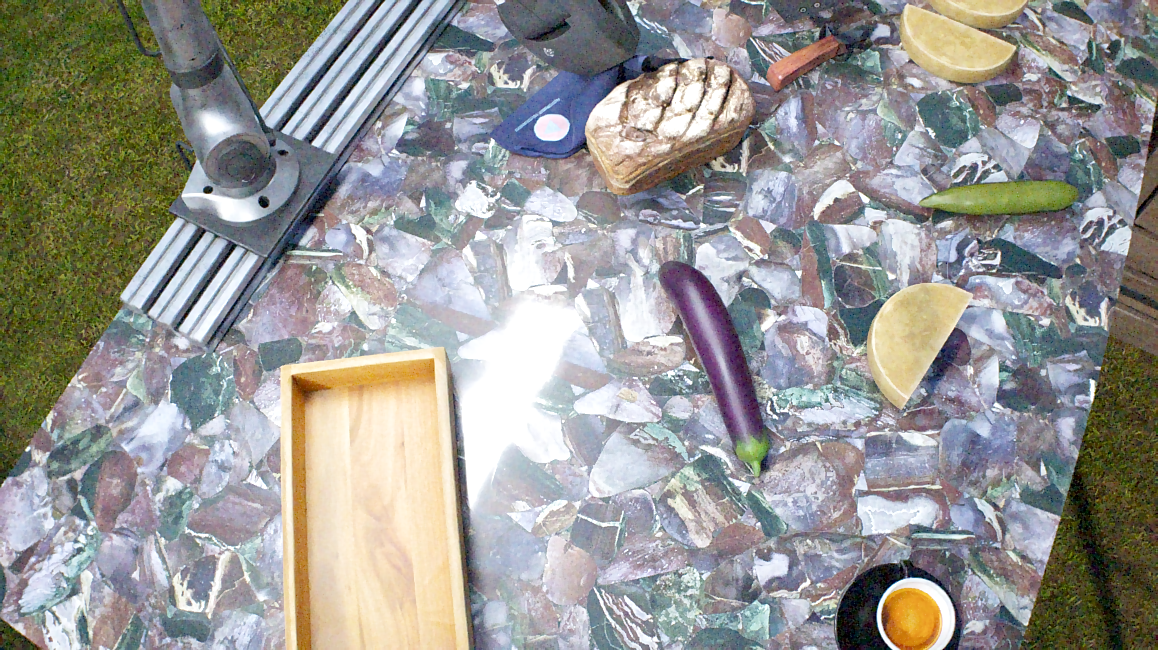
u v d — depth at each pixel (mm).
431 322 925
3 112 2100
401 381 888
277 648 792
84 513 843
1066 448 859
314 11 2199
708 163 1000
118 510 845
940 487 846
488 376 900
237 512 845
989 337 910
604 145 916
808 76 1051
